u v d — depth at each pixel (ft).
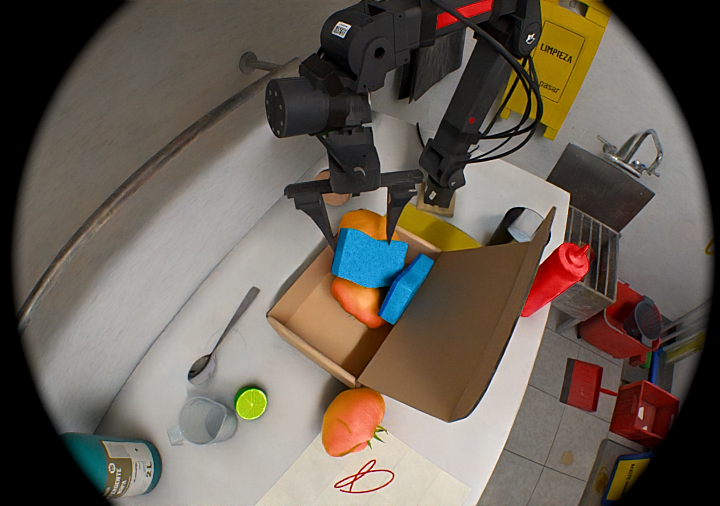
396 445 1.312
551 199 2.162
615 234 4.001
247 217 1.889
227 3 0.965
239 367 1.488
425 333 1.167
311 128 0.962
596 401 3.864
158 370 1.445
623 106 2.699
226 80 1.220
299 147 2.032
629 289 3.924
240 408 1.272
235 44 1.141
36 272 0.748
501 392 1.439
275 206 2.050
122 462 0.890
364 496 1.182
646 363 3.971
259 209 1.966
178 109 1.081
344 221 1.494
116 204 0.784
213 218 1.609
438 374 0.963
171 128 1.099
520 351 1.552
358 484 1.213
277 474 1.222
